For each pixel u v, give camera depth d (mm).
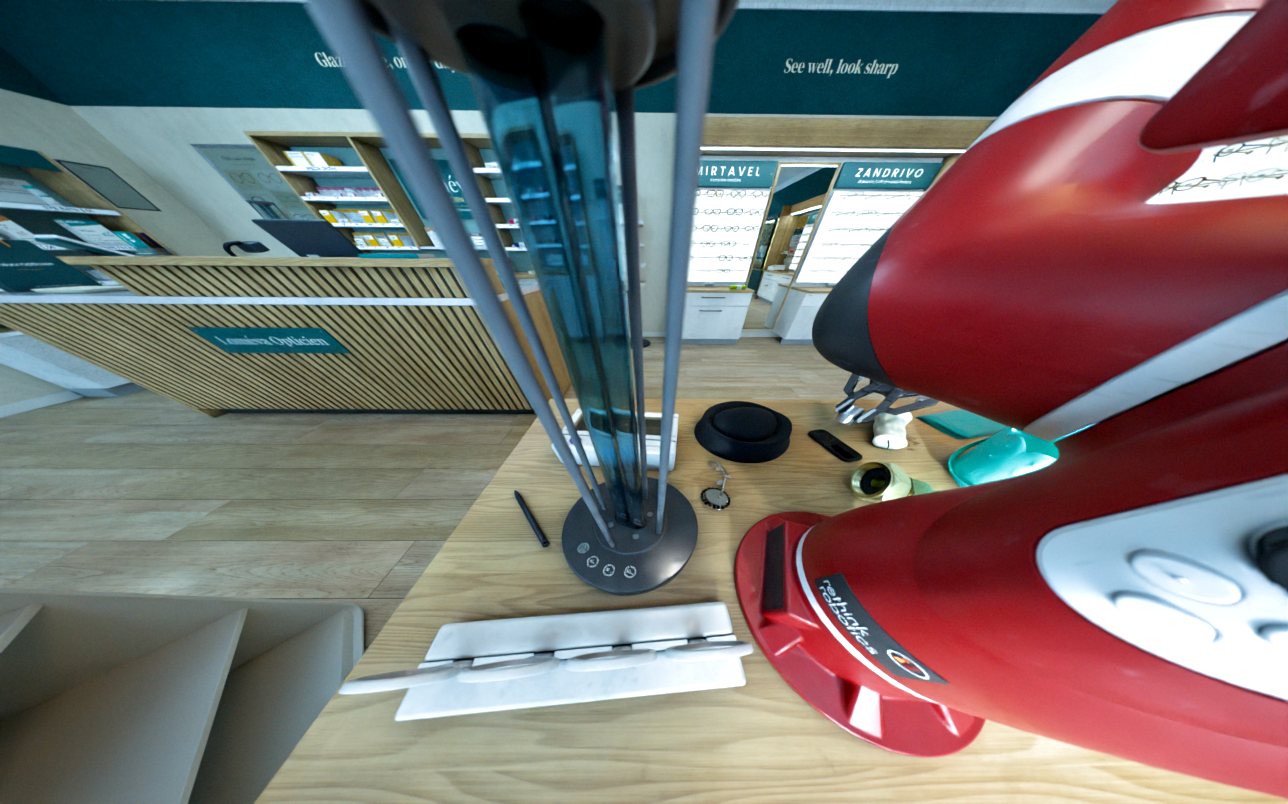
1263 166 1098
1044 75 136
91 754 373
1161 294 86
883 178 1996
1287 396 62
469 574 265
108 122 1792
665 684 185
